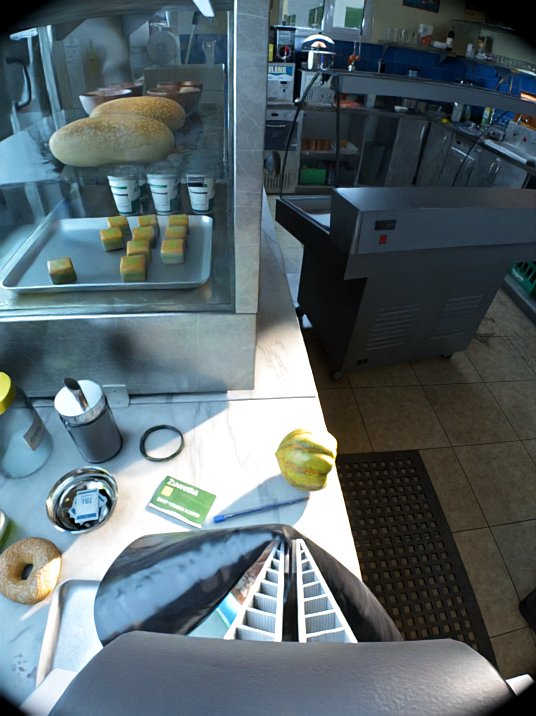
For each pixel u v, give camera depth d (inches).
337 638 3.82
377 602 9.64
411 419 71.20
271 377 28.16
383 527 55.59
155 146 16.66
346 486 60.19
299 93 135.51
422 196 50.10
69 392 19.01
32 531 18.99
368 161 150.75
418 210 46.57
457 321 71.93
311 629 4.13
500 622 45.20
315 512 20.65
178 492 21.14
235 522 20.08
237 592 17.48
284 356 29.92
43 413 24.85
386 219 46.24
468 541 53.96
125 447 23.24
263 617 4.21
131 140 16.14
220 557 6.56
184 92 23.88
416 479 61.81
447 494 59.81
